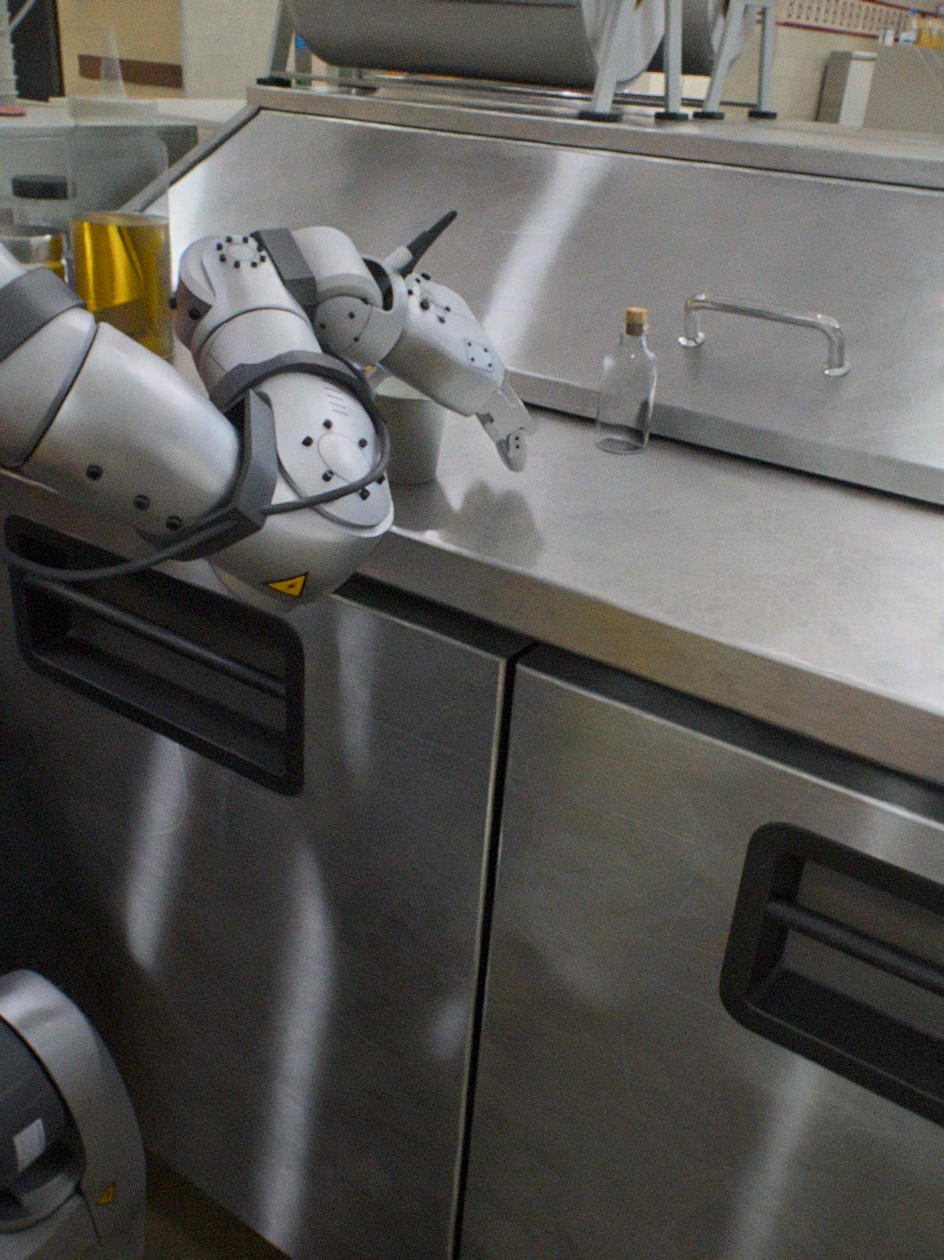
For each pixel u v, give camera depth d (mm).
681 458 853
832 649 588
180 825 951
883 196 984
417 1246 960
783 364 876
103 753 981
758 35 4885
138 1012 1096
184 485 454
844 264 937
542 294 998
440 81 1413
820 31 5195
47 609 989
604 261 1010
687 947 690
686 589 642
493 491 763
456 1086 859
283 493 478
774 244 974
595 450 856
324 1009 922
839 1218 693
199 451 454
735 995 678
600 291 983
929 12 6341
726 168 1059
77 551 902
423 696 744
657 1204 779
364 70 1461
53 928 1136
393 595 765
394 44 1265
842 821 602
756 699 593
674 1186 764
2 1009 621
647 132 1097
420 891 809
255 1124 1042
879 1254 685
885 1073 638
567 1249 849
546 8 1128
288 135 1287
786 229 984
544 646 714
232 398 516
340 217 1151
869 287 912
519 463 756
